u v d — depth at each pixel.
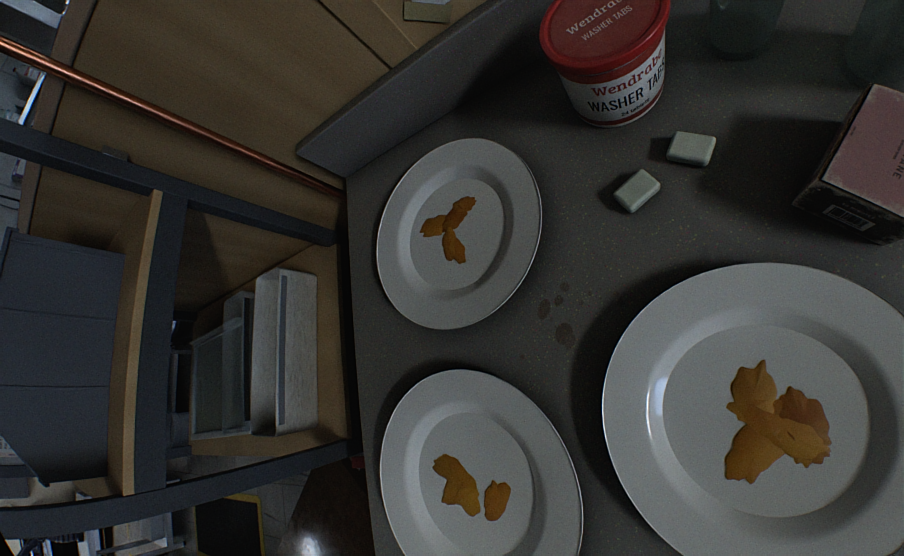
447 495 0.320
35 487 3.370
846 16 0.228
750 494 0.207
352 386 0.610
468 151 0.380
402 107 0.407
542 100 0.364
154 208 0.407
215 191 0.489
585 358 0.288
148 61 0.291
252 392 0.596
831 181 0.186
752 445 0.212
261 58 0.326
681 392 0.243
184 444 2.185
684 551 0.208
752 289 0.223
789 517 0.192
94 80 0.269
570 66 0.244
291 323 0.613
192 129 0.356
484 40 0.341
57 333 0.338
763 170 0.246
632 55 0.225
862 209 0.183
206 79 0.331
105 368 0.374
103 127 0.342
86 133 0.341
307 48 0.329
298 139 0.448
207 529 2.209
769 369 0.218
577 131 0.335
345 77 0.373
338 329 0.630
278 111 0.396
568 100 0.347
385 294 0.425
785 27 0.253
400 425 0.351
